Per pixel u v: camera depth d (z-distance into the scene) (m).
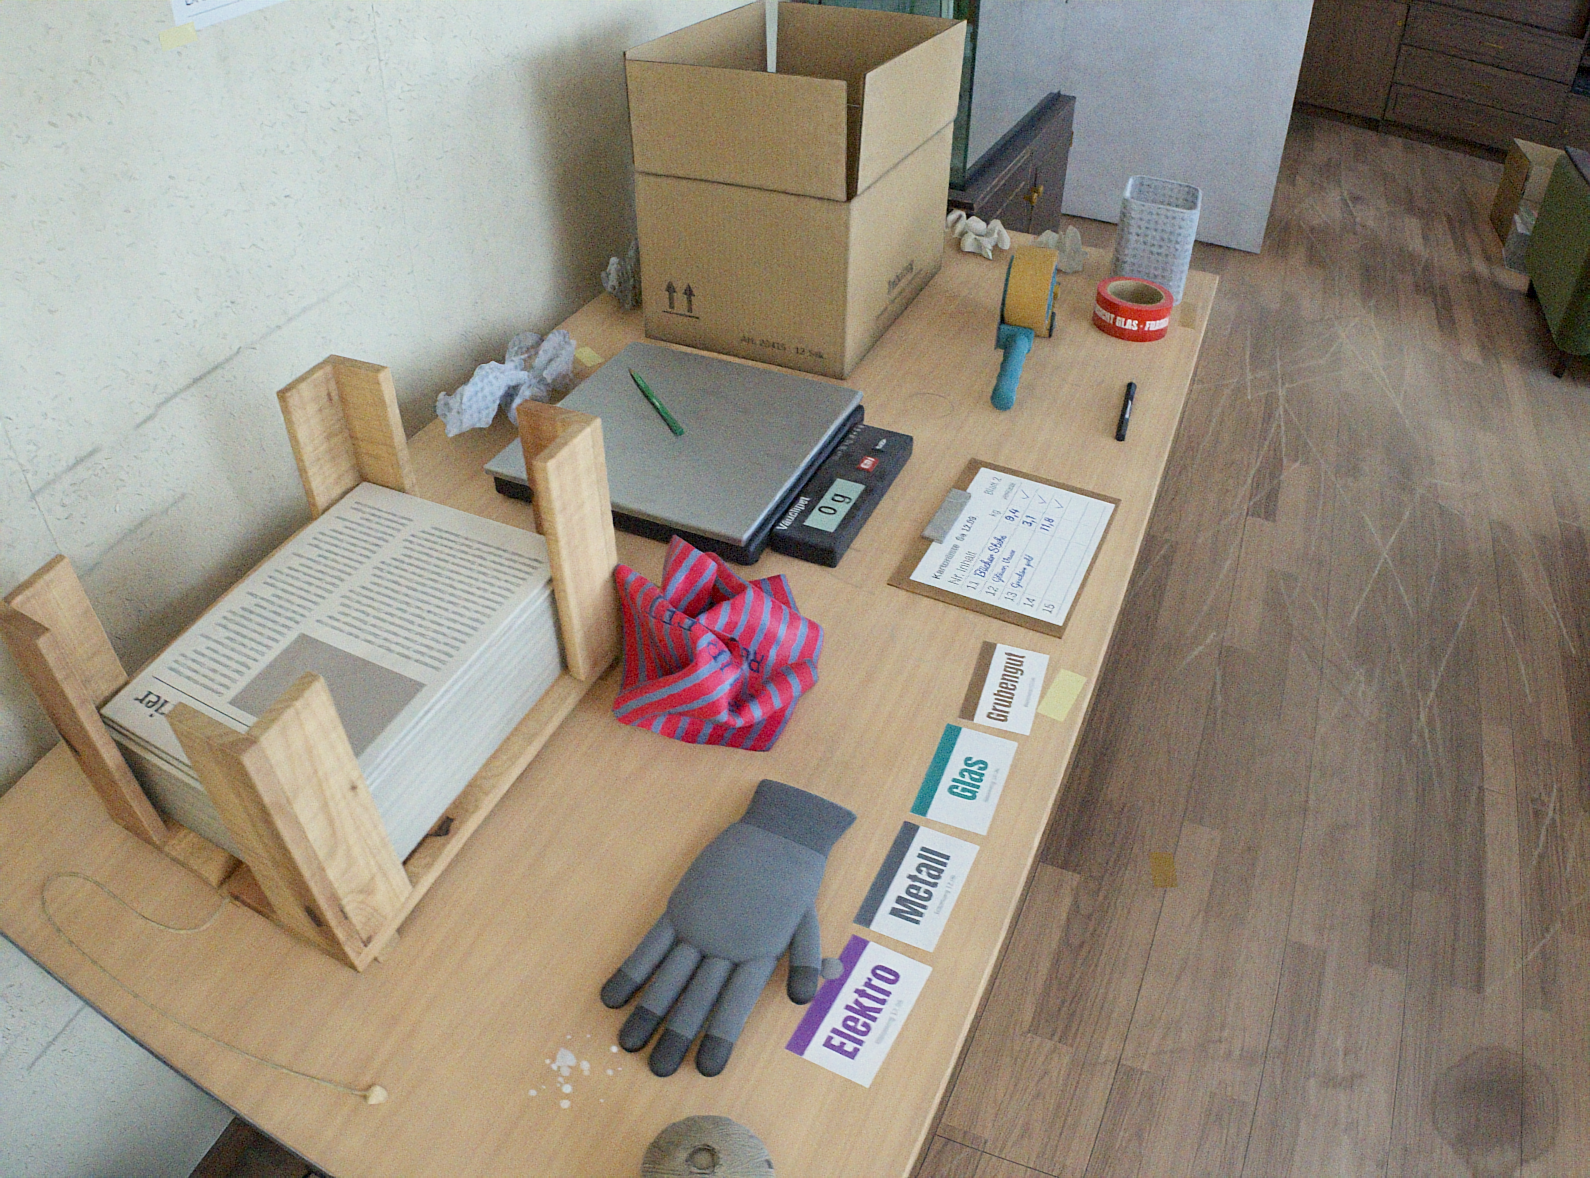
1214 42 3.202
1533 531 2.391
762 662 0.923
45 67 0.691
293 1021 0.662
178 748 0.683
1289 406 2.788
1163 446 1.219
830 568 1.039
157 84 0.793
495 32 1.179
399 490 0.923
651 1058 0.649
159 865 0.749
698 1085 0.648
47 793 0.793
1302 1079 1.379
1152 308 1.387
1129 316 1.395
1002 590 1.014
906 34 1.380
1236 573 2.237
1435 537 2.357
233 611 0.792
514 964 0.709
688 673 0.812
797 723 0.887
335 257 1.072
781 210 1.199
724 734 0.872
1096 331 1.436
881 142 1.174
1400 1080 1.365
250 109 0.898
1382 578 2.236
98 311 0.817
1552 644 2.077
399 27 1.036
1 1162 0.887
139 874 0.741
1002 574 1.032
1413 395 2.878
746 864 0.752
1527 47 4.472
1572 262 2.893
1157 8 3.203
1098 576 1.038
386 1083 0.634
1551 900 1.587
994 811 0.821
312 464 0.872
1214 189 3.513
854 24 1.399
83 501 0.858
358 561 0.841
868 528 1.088
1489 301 3.461
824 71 1.455
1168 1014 1.469
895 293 1.400
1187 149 3.464
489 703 0.797
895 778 0.845
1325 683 1.987
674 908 0.726
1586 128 4.587
